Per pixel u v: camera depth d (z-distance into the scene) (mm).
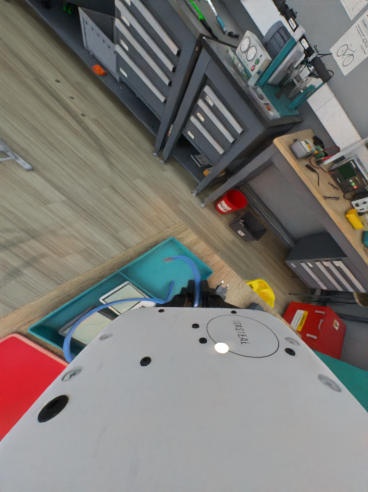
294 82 1048
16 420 194
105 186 1191
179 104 1135
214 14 800
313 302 2061
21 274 850
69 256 972
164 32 798
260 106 811
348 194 1181
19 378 203
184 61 829
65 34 1192
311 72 807
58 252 951
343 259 1167
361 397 830
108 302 255
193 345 57
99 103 1352
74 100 1251
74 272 963
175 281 340
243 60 817
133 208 1252
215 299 118
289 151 848
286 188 1595
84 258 1007
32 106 1093
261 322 76
